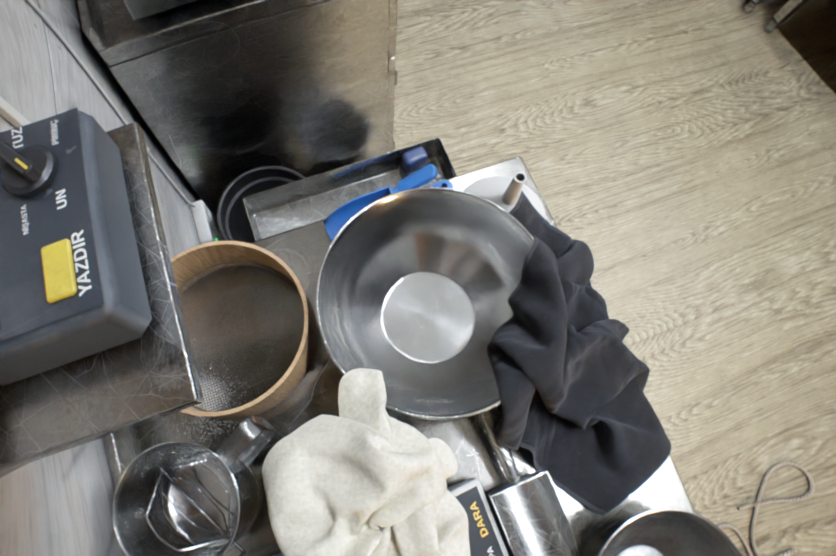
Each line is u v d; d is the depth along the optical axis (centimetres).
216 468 50.9
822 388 143.3
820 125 174.9
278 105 108.6
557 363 47.5
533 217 60.3
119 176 27.6
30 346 21.6
